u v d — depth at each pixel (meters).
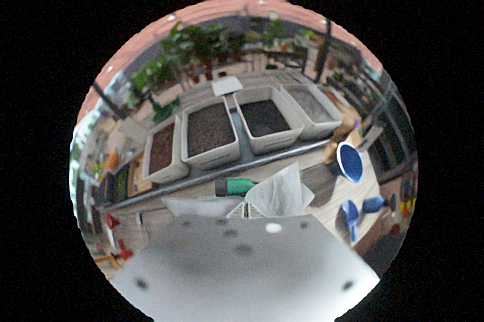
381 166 0.715
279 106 0.323
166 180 0.314
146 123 0.527
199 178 0.310
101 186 0.325
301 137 0.328
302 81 0.486
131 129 0.311
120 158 0.483
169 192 0.343
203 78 2.332
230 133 0.281
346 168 0.262
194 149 0.276
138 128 0.335
